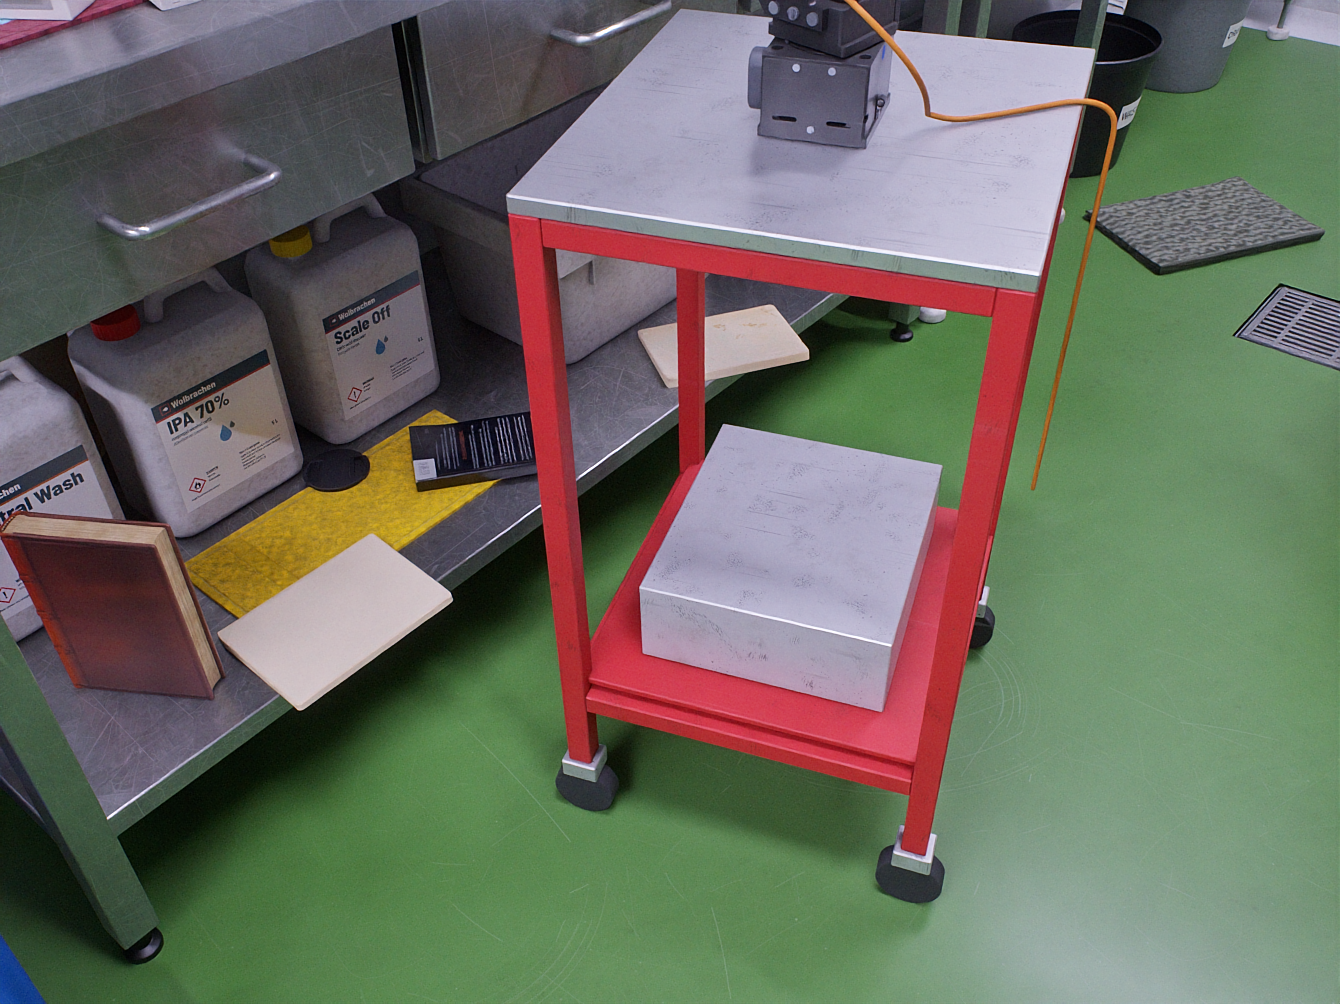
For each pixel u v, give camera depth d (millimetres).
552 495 1137
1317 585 1706
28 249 903
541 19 1193
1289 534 1784
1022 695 1567
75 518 1189
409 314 1604
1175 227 2417
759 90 997
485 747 1519
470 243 1714
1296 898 1350
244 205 1024
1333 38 3147
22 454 1272
